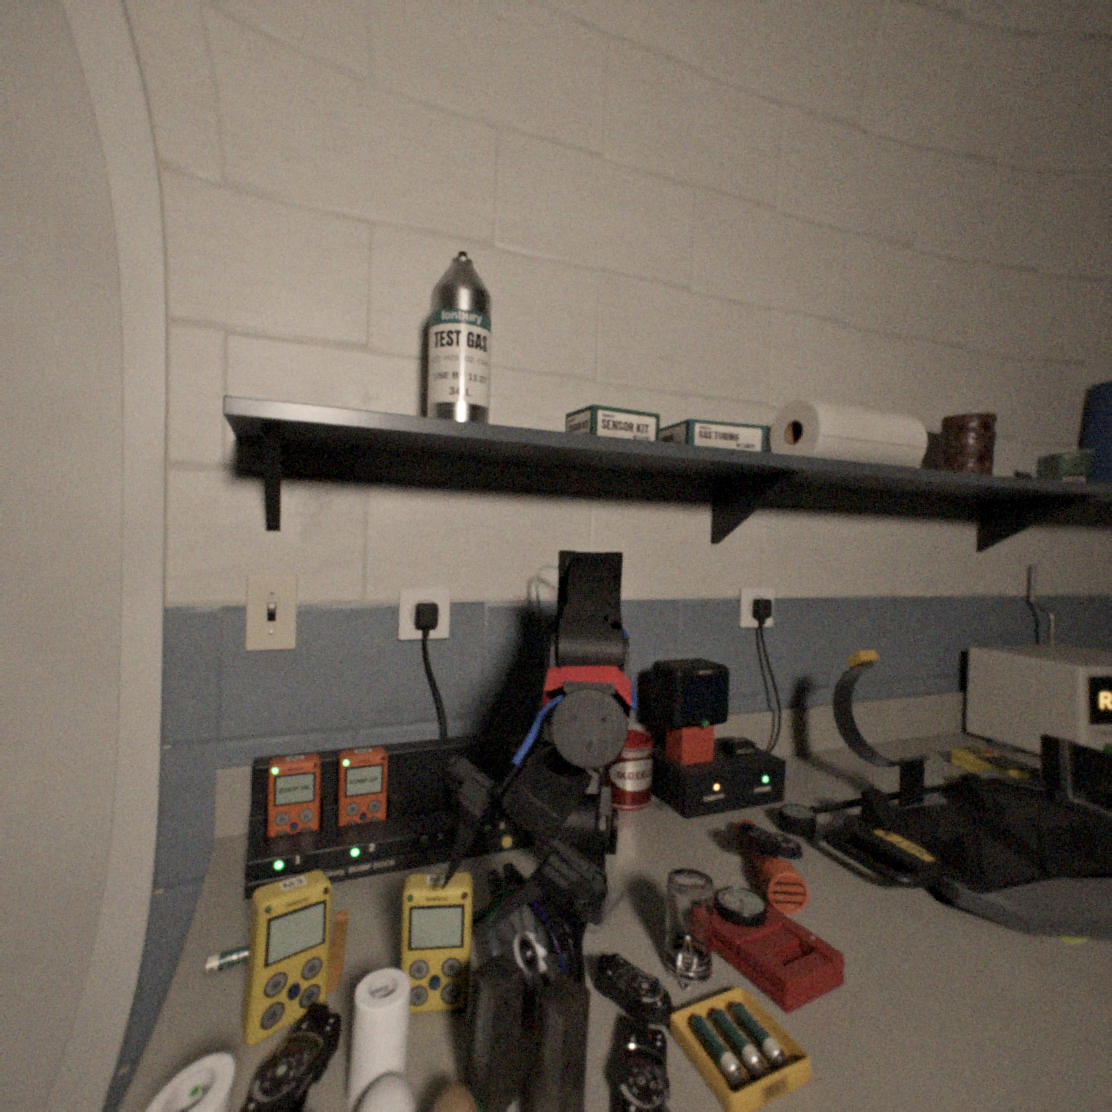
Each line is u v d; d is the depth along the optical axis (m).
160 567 0.869
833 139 1.332
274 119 0.917
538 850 0.895
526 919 0.586
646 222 1.164
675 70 1.176
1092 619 1.749
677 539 1.219
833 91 1.323
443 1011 0.592
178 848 0.903
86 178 0.968
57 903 0.989
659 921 0.737
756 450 1.030
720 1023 0.573
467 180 1.029
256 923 0.559
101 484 0.978
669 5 1.164
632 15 1.136
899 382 1.442
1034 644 1.669
